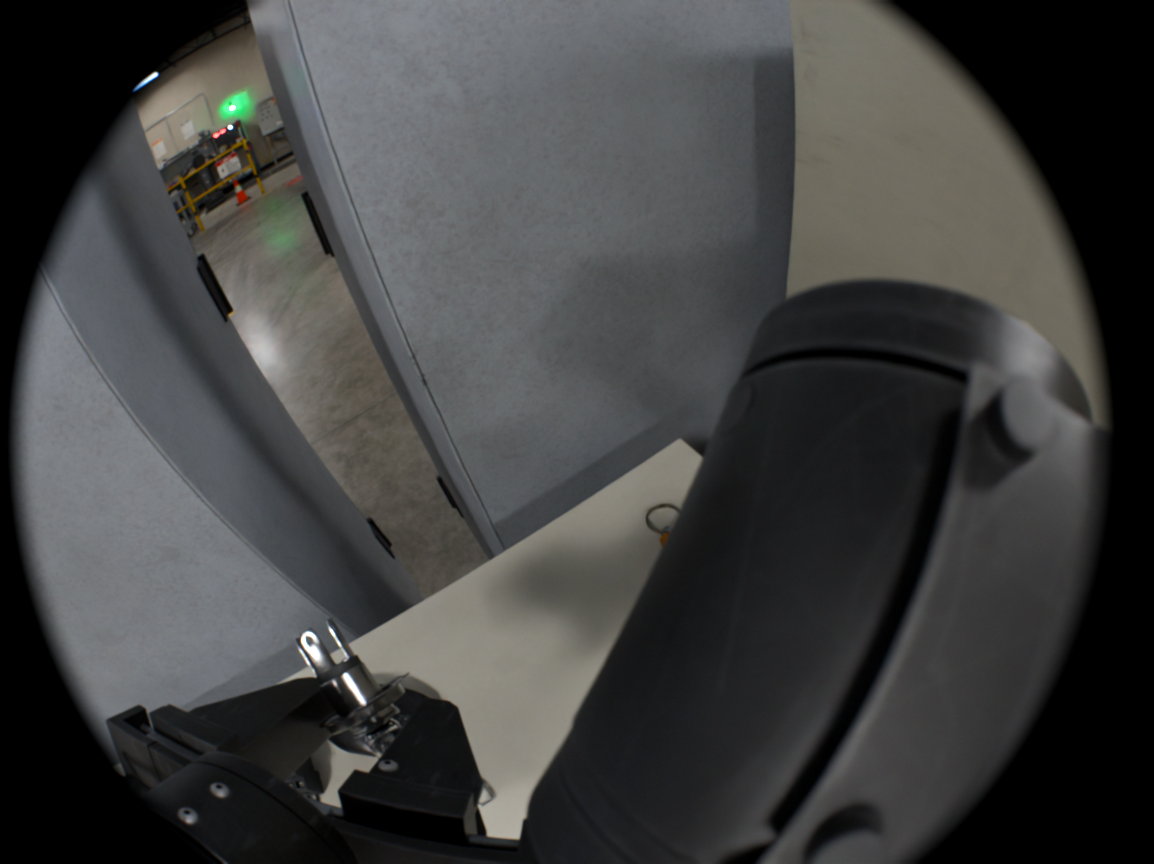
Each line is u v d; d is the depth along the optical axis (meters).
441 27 0.185
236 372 0.492
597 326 0.383
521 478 0.441
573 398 0.417
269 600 0.352
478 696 0.322
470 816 0.100
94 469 0.202
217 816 0.060
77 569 0.216
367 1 0.154
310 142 0.257
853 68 0.201
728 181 0.361
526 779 0.277
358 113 0.197
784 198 0.411
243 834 0.060
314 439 1.899
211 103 6.395
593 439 0.465
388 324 0.331
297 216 4.301
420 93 0.207
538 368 0.376
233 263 3.862
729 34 0.264
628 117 0.280
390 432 1.845
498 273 0.308
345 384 2.103
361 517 0.883
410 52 0.187
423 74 0.200
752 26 0.266
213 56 5.640
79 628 0.232
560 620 0.354
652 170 0.318
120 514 0.229
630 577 0.368
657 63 0.260
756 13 0.257
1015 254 0.178
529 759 0.287
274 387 2.216
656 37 0.245
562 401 0.412
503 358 0.352
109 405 0.194
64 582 0.210
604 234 0.333
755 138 0.345
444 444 0.419
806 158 0.286
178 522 0.264
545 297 0.340
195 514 0.270
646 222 0.346
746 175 0.367
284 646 0.392
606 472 0.509
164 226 0.366
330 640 0.425
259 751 0.118
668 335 0.437
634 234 0.347
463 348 0.328
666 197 0.340
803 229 0.331
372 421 1.905
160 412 0.248
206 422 0.332
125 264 0.244
